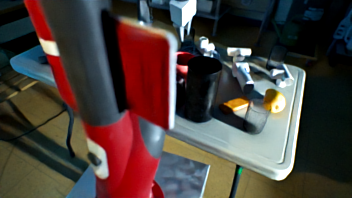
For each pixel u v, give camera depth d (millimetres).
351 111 1889
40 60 987
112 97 340
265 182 1384
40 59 985
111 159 416
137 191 486
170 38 252
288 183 1382
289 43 2453
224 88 889
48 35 434
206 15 2834
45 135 1627
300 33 2361
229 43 2785
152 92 311
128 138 421
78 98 332
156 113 334
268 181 1390
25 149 1532
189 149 1560
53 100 1917
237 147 673
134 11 3550
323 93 2066
